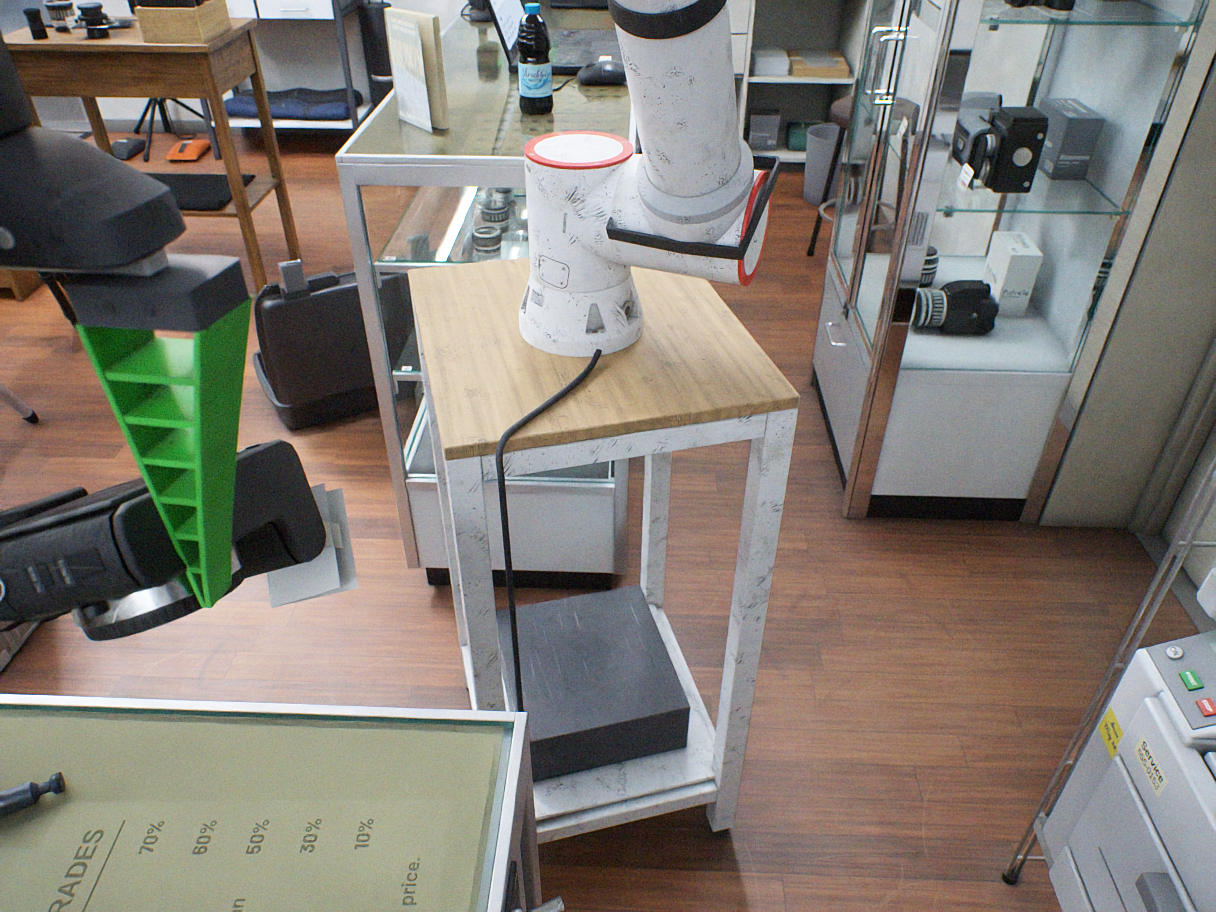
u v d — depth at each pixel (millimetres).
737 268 901
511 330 1068
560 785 1359
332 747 513
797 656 1756
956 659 1751
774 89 4186
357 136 1422
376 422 2402
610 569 1836
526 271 1199
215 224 3494
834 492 2168
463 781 496
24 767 502
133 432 278
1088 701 1671
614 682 1390
